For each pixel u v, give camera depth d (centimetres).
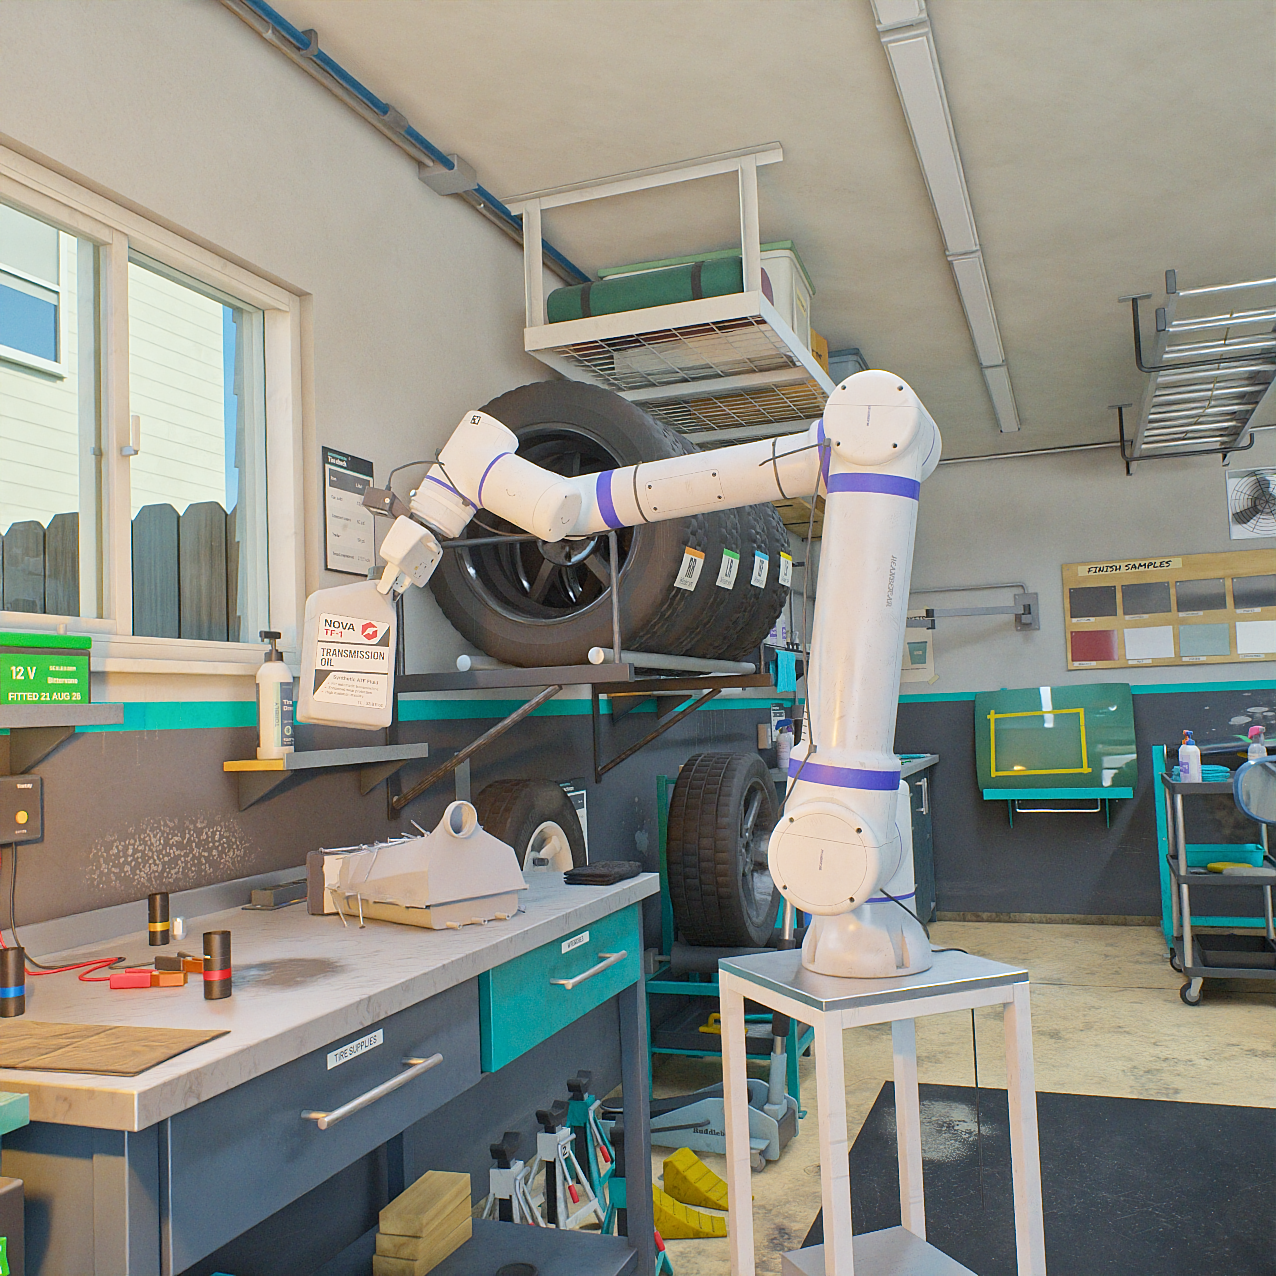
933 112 261.6
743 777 367.7
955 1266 182.5
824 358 409.8
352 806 242.2
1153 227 339.5
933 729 653.4
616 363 339.9
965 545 652.0
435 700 275.8
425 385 279.8
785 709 600.8
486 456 191.2
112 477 192.4
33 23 177.0
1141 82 258.8
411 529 186.0
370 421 256.7
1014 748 623.6
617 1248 220.9
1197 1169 296.4
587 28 230.5
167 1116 105.5
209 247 214.2
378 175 265.6
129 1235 104.5
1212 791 450.8
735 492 190.6
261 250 224.8
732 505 193.4
